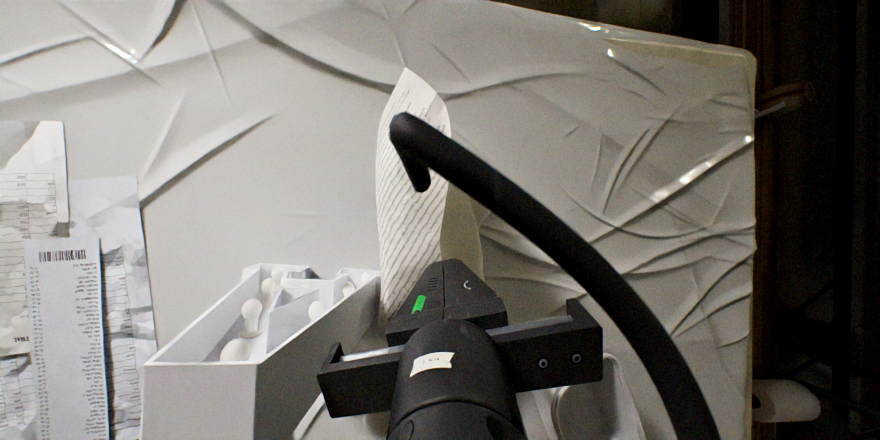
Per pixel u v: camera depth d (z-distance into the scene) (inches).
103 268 10.65
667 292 16.47
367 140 12.67
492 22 13.75
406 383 3.60
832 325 45.56
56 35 10.21
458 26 13.34
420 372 3.54
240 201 11.63
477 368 3.44
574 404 15.22
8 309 10.07
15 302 10.11
